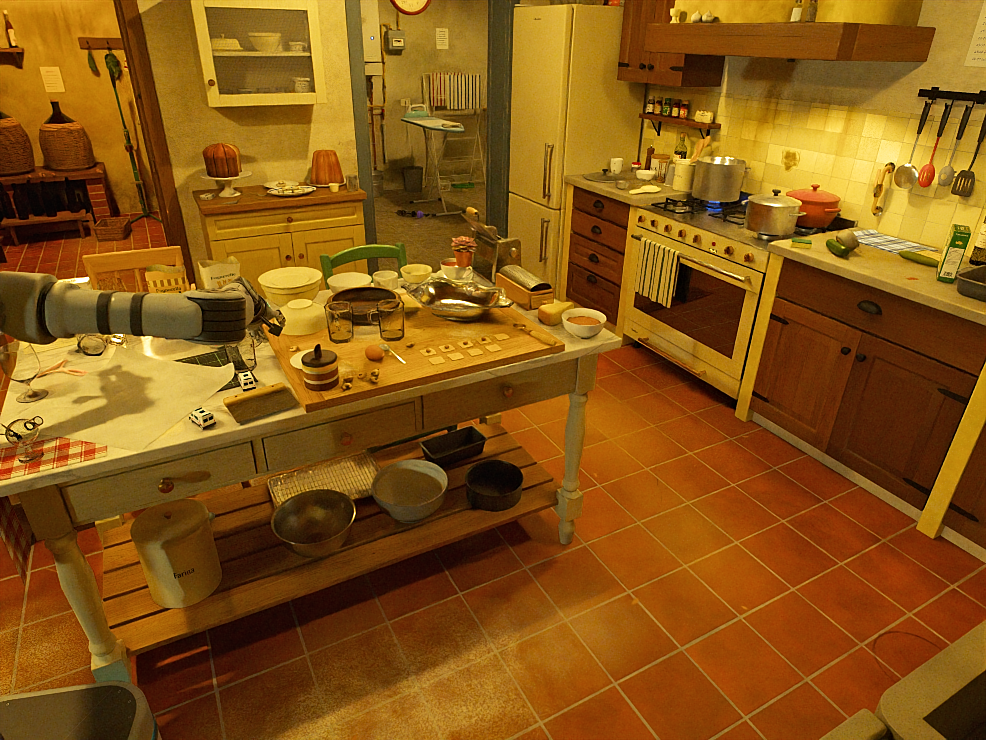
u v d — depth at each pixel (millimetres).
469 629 2007
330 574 1943
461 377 1699
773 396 2944
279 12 3251
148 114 3390
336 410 1556
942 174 2655
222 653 1909
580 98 3850
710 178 3391
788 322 2794
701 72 3466
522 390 1910
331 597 2109
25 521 2242
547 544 2351
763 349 2938
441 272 2402
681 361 3434
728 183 3379
